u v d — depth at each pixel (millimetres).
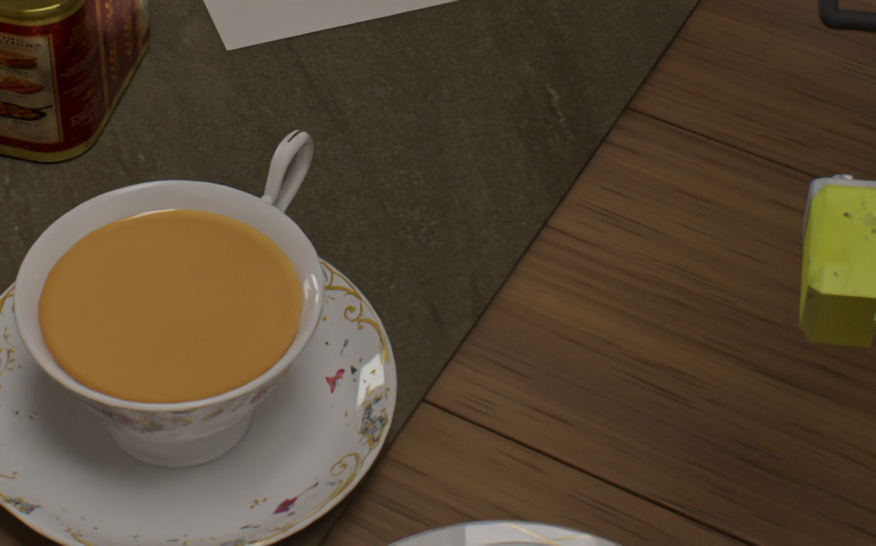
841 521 626
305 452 635
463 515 628
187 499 621
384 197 739
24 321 599
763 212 739
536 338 688
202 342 603
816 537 622
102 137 764
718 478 640
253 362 597
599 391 669
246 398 586
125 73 779
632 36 816
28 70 718
